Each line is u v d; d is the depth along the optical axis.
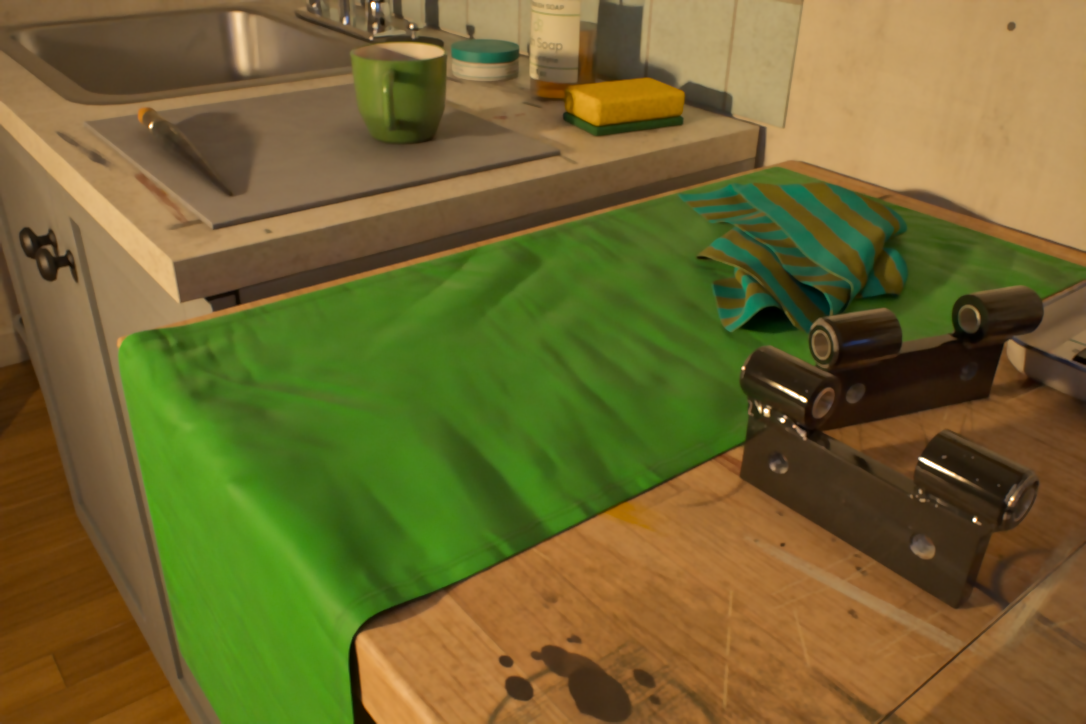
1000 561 0.392
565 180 0.766
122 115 0.877
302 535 0.391
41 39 1.237
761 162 0.911
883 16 0.769
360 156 0.767
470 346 0.543
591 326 0.567
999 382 0.521
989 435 0.475
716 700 0.327
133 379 0.522
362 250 0.674
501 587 0.374
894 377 0.474
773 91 0.872
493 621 0.358
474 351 0.538
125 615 1.535
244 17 1.368
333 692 0.380
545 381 0.510
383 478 0.432
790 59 0.848
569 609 0.364
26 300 1.357
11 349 2.213
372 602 0.359
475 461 0.445
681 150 0.835
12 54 1.079
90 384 1.096
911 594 0.375
